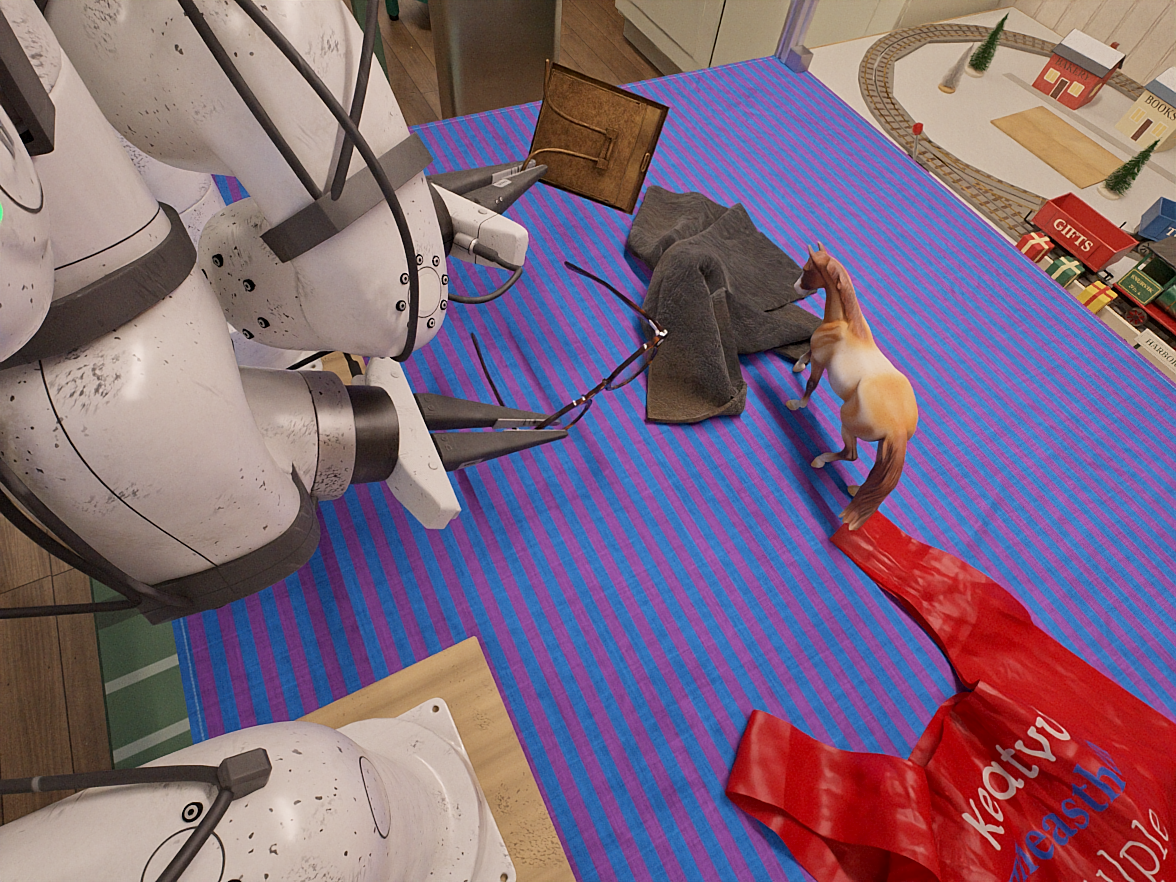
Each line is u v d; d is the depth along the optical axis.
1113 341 0.721
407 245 0.238
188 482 0.213
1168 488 0.616
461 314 0.655
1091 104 1.356
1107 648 0.522
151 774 0.170
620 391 0.620
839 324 0.525
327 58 0.218
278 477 0.261
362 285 0.263
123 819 0.165
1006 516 0.582
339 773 0.187
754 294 0.687
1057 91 1.341
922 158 1.170
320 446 0.325
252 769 0.168
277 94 0.211
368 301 0.270
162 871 0.156
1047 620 0.530
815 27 1.686
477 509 0.539
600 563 0.523
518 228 0.382
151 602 0.260
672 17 2.180
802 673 0.489
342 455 0.334
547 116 0.492
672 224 0.743
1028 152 1.229
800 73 0.984
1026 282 0.763
